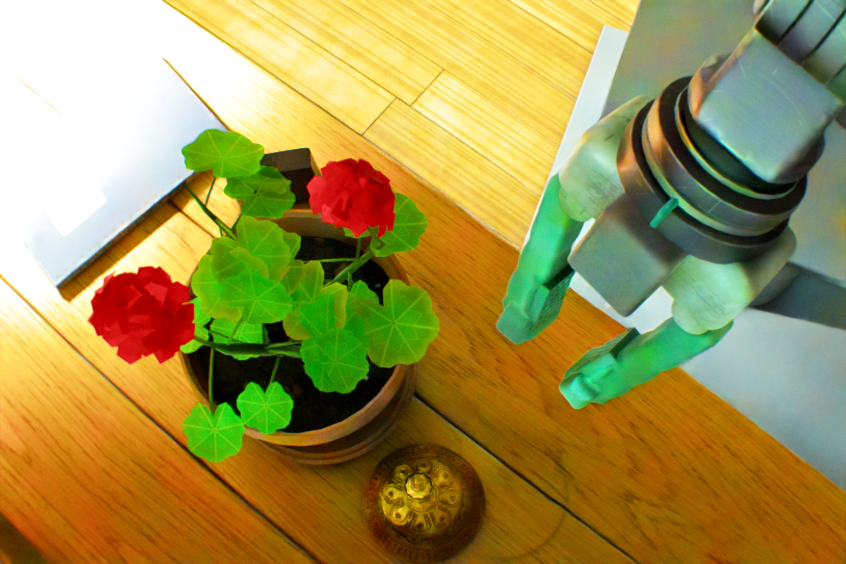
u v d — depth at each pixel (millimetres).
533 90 1416
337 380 506
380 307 538
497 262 734
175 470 686
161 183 749
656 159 320
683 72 776
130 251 742
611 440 690
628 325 1285
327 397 583
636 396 700
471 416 697
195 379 564
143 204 743
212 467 687
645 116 339
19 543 824
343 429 555
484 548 667
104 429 696
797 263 722
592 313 721
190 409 701
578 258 344
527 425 695
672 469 682
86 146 761
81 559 665
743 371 1262
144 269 409
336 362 509
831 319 1283
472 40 1445
